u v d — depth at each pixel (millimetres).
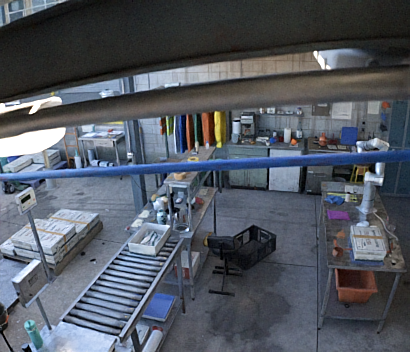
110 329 2157
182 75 6244
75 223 4768
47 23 541
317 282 3805
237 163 653
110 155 7382
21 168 6842
